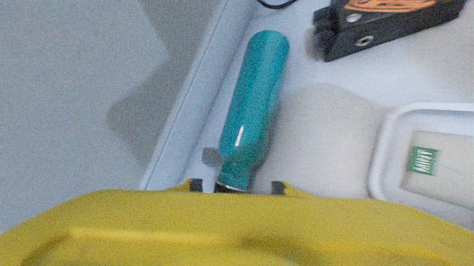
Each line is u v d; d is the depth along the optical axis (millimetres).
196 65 297
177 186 117
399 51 162
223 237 56
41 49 161
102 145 226
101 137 222
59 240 55
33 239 52
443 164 118
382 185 139
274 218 67
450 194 114
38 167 185
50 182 197
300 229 60
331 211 74
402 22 149
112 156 240
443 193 116
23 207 187
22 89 160
